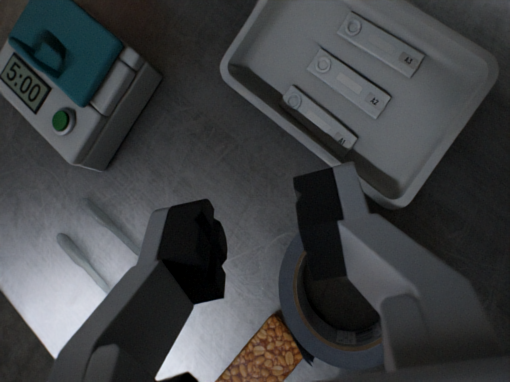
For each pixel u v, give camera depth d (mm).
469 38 306
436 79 306
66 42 336
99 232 381
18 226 408
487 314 284
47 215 400
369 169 313
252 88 346
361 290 76
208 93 363
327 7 336
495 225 289
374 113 312
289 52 341
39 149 411
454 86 302
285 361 306
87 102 333
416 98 309
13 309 1496
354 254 69
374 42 317
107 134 356
